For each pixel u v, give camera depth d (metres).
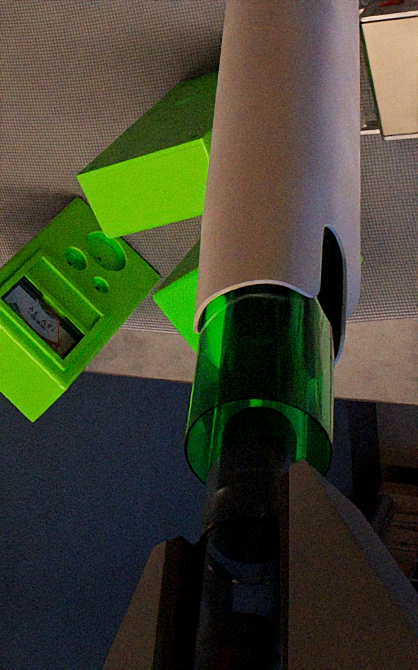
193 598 0.150
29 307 0.577
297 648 0.126
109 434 1.004
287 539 0.141
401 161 0.560
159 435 1.084
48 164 0.641
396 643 0.117
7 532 0.874
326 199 0.199
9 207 0.661
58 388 0.555
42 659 0.918
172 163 0.491
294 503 0.144
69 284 0.594
